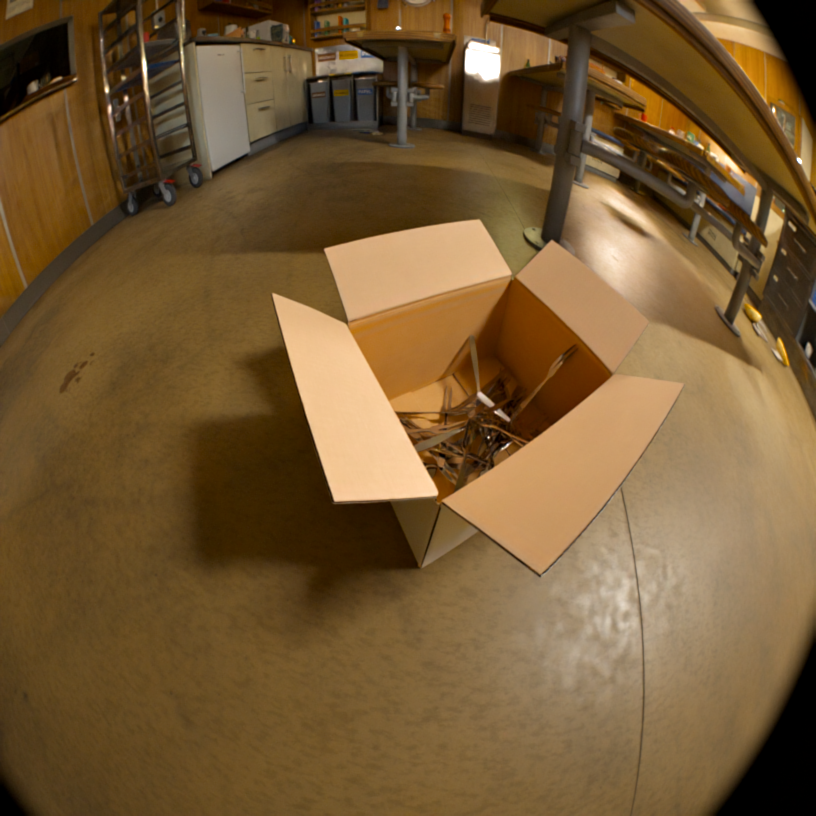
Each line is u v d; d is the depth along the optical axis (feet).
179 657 0.845
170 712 0.690
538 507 0.603
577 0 1.222
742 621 0.470
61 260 3.656
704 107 1.314
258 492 1.343
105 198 4.443
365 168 5.109
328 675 0.878
